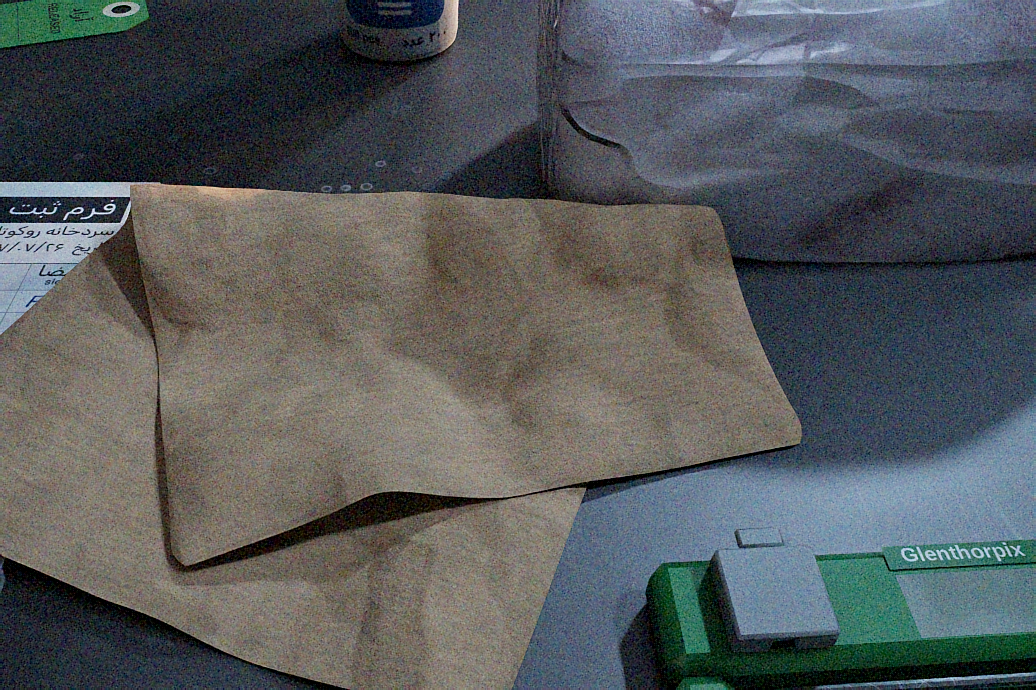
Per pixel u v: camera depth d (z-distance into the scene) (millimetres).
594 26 350
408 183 438
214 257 355
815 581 258
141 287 367
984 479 321
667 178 371
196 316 350
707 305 353
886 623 259
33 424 316
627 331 348
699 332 346
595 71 351
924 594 266
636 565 292
